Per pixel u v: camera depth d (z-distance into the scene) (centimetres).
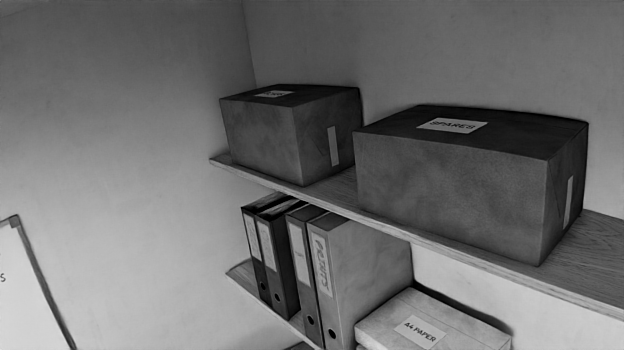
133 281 134.8
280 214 117.4
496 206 62.2
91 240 124.1
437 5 84.1
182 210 140.5
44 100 108.4
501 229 62.8
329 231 90.4
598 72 62.7
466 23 80.6
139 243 133.6
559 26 65.9
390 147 74.2
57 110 111.2
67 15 107.0
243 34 141.4
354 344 103.7
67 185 116.9
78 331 125.9
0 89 99.3
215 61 137.2
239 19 139.4
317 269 98.6
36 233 113.4
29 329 114.0
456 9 81.1
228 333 162.6
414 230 75.6
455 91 87.7
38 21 102.0
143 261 135.6
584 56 64.0
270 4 126.9
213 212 147.9
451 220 69.5
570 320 81.3
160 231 137.2
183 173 138.1
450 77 87.5
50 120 110.5
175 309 146.3
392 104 102.4
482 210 64.3
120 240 129.6
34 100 106.6
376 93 105.3
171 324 146.4
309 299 105.9
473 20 79.2
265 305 129.5
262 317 171.7
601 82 62.8
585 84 65.8
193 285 148.8
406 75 96.3
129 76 121.7
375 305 105.8
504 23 74.4
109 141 121.9
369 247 99.8
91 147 119.1
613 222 66.0
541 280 57.2
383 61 100.2
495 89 80.6
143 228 133.5
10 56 99.1
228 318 161.2
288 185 104.8
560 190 59.7
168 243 139.8
